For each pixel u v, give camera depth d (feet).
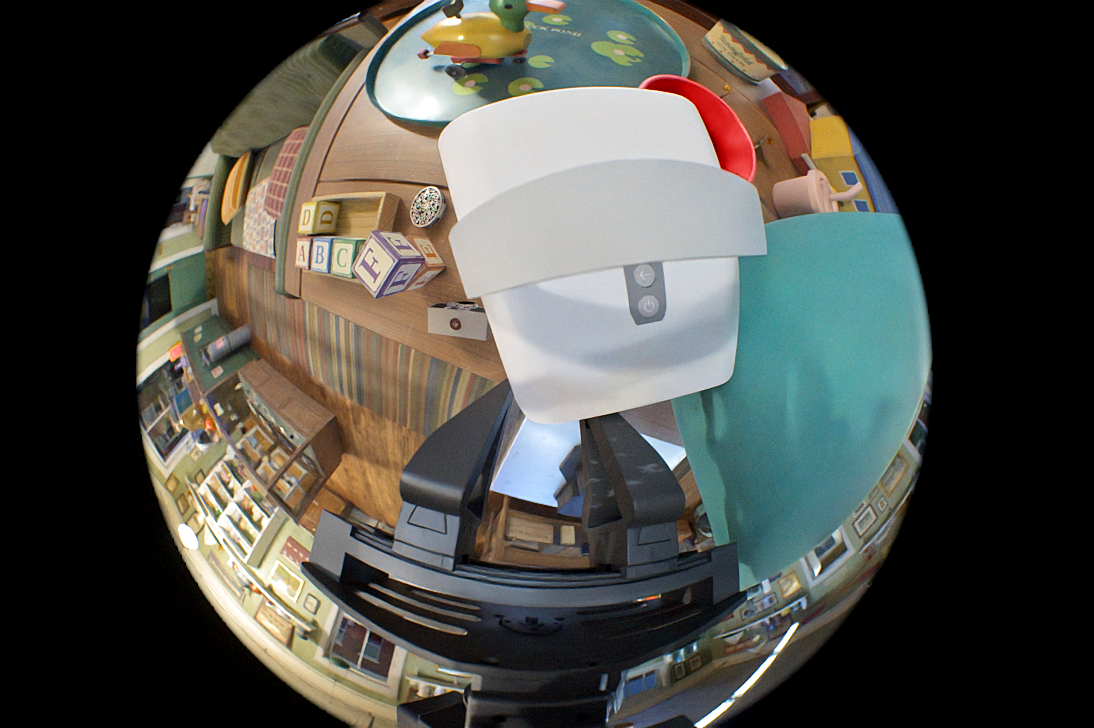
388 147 0.456
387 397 4.108
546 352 0.251
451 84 0.322
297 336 3.564
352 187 0.520
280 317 3.328
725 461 0.264
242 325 3.457
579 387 0.269
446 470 0.185
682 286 0.204
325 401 4.434
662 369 0.251
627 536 0.168
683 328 0.226
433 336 0.816
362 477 5.957
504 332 0.255
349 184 0.510
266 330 3.513
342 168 0.463
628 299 0.219
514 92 0.364
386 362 3.727
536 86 0.347
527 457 1.754
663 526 0.172
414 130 0.433
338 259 0.527
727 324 0.217
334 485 6.989
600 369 0.256
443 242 0.656
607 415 0.295
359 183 0.516
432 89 0.324
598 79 0.306
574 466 1.738
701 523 5.131
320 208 0.442
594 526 0.274
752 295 0.242
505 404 0.316
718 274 0.191
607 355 0.248
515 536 4.293
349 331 3.465
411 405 4.143
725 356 0.236
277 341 3.664
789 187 0.274
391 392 4.038
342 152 0.419
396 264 0.443
